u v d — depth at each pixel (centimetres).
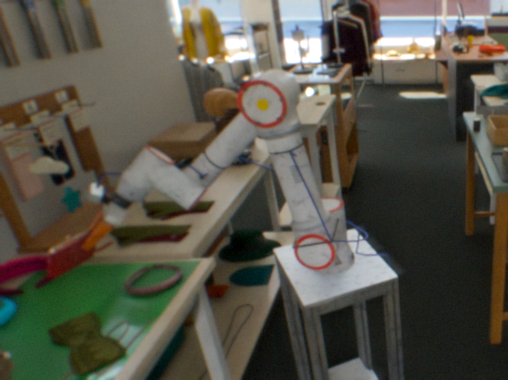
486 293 286.8
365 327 200.5
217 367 157.8
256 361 236.0
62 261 122.7
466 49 559.0
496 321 240.6
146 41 241.6
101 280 136.5
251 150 240.8
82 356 106.8
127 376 103.5
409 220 374.1
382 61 810.0
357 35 577.6
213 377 159.6
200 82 288.1
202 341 152.5
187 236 160.0
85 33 196.7
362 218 377.4
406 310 272.2
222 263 275.9
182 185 133.5
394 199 410.0
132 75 228.5
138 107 232.5
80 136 171.7
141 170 129.6
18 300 128.1
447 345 246.0
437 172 467.5
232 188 196.9
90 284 134.7
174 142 225.4
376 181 446.8
